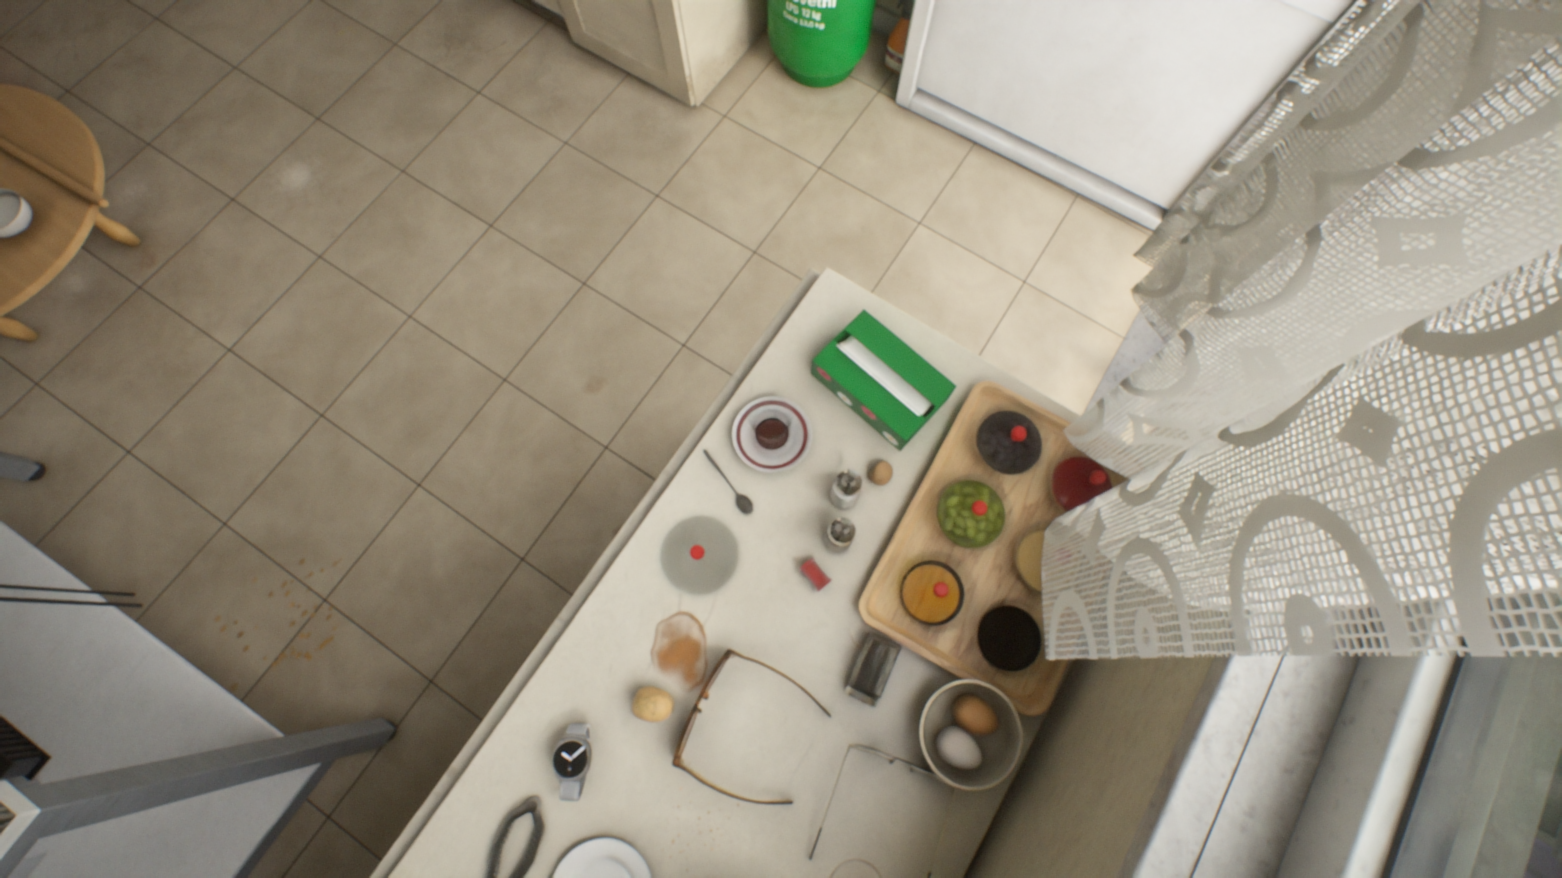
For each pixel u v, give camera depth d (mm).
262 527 1634
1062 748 777
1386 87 285
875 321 930
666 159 1947
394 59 2036
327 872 1432
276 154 1934
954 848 796
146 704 1303
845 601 874
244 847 1237
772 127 1983
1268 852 484
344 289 1817
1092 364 1787
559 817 798
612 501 1666
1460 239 209
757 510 905
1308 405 219
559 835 793
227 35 2051
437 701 1530
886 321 986
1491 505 161
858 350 933
